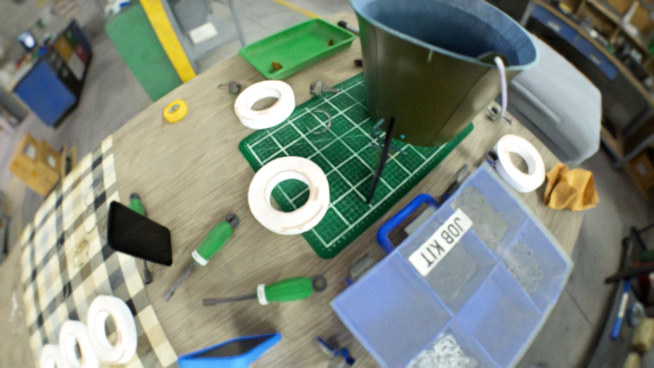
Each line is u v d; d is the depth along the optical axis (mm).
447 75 256
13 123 2014
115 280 311
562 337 800
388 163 427
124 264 328
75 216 367
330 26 637
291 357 279
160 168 431
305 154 437
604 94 1465
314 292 327
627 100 1211
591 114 422
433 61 244
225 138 464
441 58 233
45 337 203
